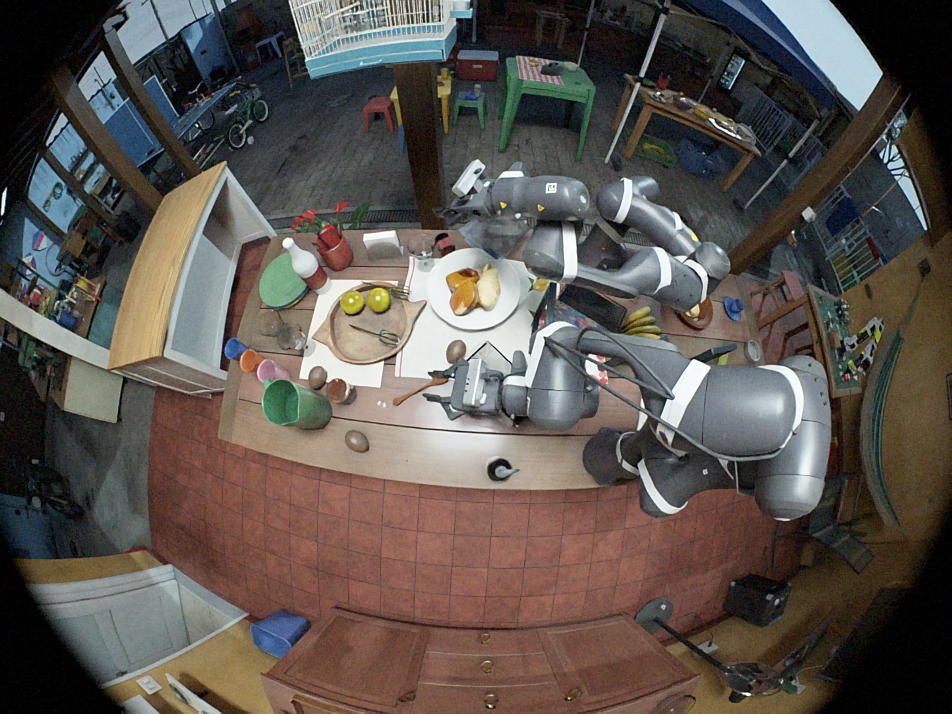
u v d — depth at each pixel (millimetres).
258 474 1440
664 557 1295
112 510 1078
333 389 805
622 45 3283
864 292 1153
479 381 562
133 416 1460
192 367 980
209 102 2026
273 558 1259
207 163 1989
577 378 452
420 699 539
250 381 884
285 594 1174
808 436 172
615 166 2297
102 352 984
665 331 970
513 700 550
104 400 1218
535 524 1411
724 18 595
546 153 2359
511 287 964
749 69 3353
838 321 1057
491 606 1236
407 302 935
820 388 185
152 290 857
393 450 831
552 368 453
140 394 1534
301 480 1451
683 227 632
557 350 425
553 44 3890
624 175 2316
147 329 792
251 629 809
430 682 657
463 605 1238
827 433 159
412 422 860
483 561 1338
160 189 2303
